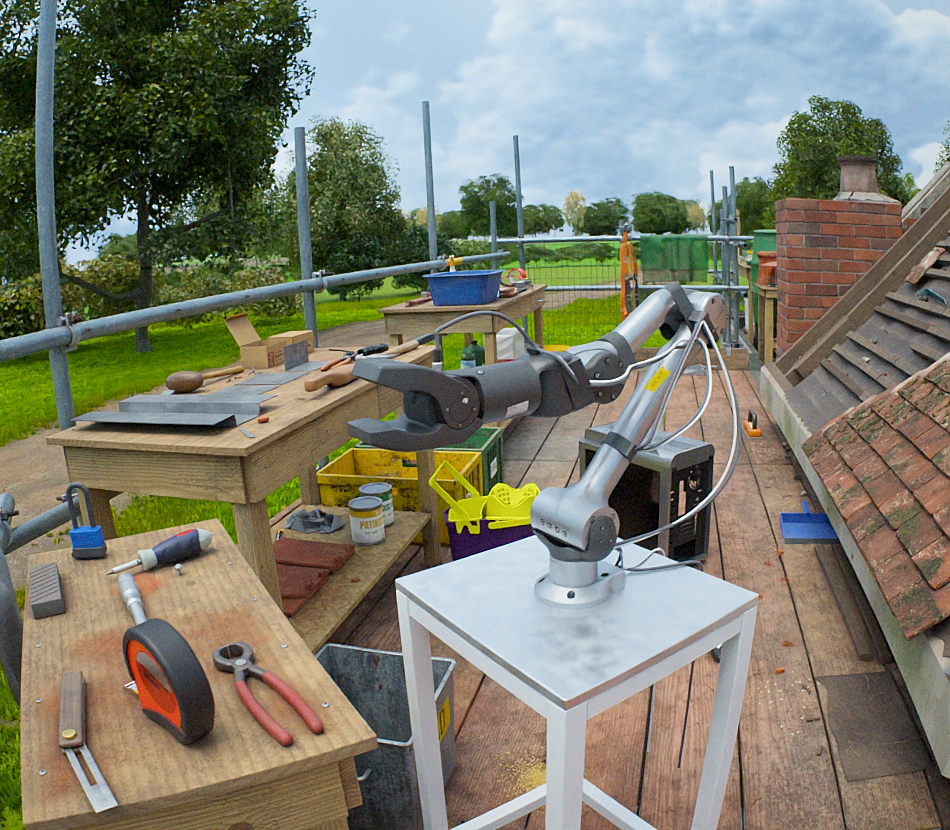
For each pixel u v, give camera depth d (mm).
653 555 1051
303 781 660
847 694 1619
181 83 23400
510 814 1217
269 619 899
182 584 998
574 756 745
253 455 1411
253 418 1591
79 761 584
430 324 3512
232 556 1099
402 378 727
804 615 2059
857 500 1870
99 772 561
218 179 32556
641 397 960
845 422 2405
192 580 1012
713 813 977
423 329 3527
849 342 3224
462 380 775
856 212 3851
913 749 1343
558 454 3951
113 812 529
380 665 1545
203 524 1237
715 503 3078
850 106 48294
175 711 617
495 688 1866
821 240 3953
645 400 957
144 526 9678
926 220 3633
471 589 986
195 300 2137
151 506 10541
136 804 540
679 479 2374
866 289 3848
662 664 803
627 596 933
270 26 26629
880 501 1737
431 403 759
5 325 33793
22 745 594
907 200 49249
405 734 1570
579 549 897
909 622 1250
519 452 4030
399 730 1572
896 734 1413
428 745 1075
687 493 2411
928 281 2884
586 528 881
